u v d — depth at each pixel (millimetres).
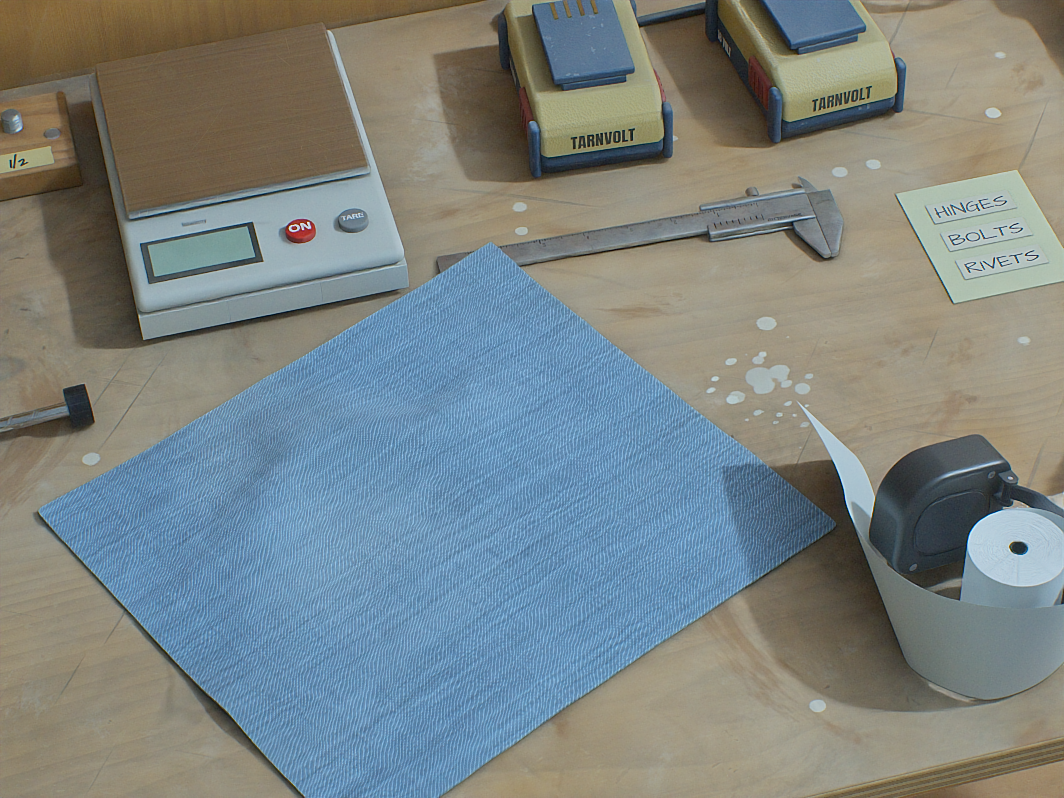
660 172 1536
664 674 1279
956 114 1563
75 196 1541
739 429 1391
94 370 1440
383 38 1634
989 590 1245
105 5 1594
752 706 1263
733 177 1531
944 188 1516
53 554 1347
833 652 1284
